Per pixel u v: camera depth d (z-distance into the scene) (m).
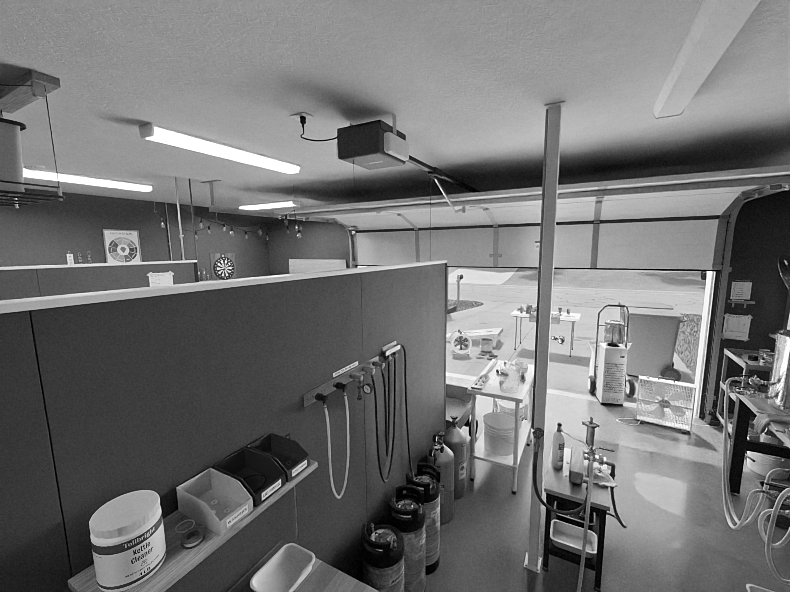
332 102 1.808
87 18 1.136
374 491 2.039
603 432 3.886
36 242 4.207
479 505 2.807
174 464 1.009
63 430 0.786
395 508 1.922
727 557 2.314
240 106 1.845
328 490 1.654
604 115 2.032
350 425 1.784
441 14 1.137
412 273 2.320
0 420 0.699
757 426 2.388
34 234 4.188
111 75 1.505
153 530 0.813
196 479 1.056
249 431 1.234
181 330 1.004
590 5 1.103
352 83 1.603
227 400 1.149
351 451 1.805
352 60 1.408
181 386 1.014
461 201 3.525
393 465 2.236
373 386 1.823
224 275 6.386
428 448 2.754
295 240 6.891
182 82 1.575
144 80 1.553
